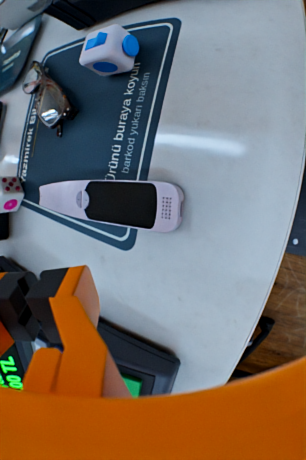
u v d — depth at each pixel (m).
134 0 0.120
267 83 0.109
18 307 0.052
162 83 0.139
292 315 0.776
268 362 0.838
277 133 0.113
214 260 0.142
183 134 0.139
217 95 0.125
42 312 0.050
